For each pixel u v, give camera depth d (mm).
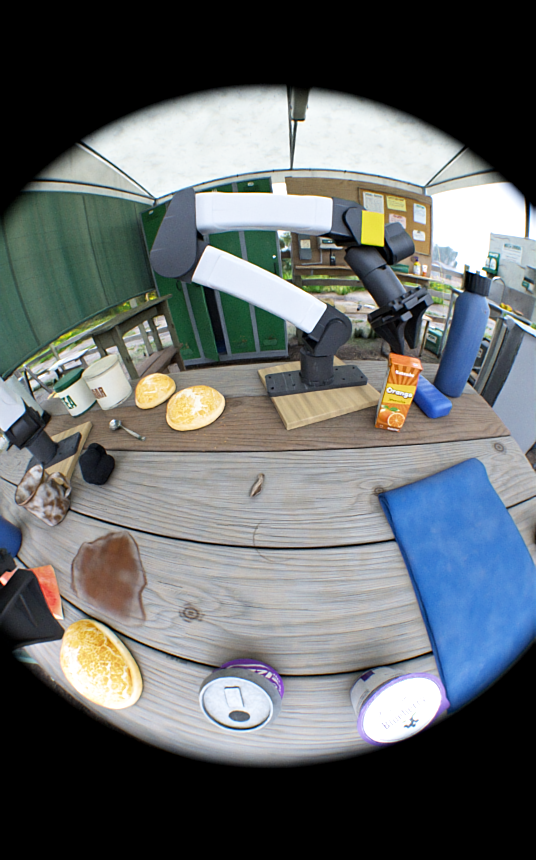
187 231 180
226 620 155
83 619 123
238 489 274
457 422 309
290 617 155
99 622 129
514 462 218
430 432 303
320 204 179
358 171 990
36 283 538
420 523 196
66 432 396
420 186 907
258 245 1374
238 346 2058
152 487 285
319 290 4796
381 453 288
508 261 786
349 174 1049
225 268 236
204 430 365
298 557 202
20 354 566
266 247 1384
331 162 923
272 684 82
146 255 1465
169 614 156
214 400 379
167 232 174
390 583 162
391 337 318
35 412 276
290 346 2400
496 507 176
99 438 384
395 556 182
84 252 789
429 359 1994
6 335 454
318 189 1152
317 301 283
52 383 3192
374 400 357
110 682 64
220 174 1093
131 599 164
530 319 808
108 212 813
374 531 209
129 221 1074
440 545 171
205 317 1730
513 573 105
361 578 173
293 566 195
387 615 138
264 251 1410
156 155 620
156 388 435
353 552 196
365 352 2156
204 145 648
